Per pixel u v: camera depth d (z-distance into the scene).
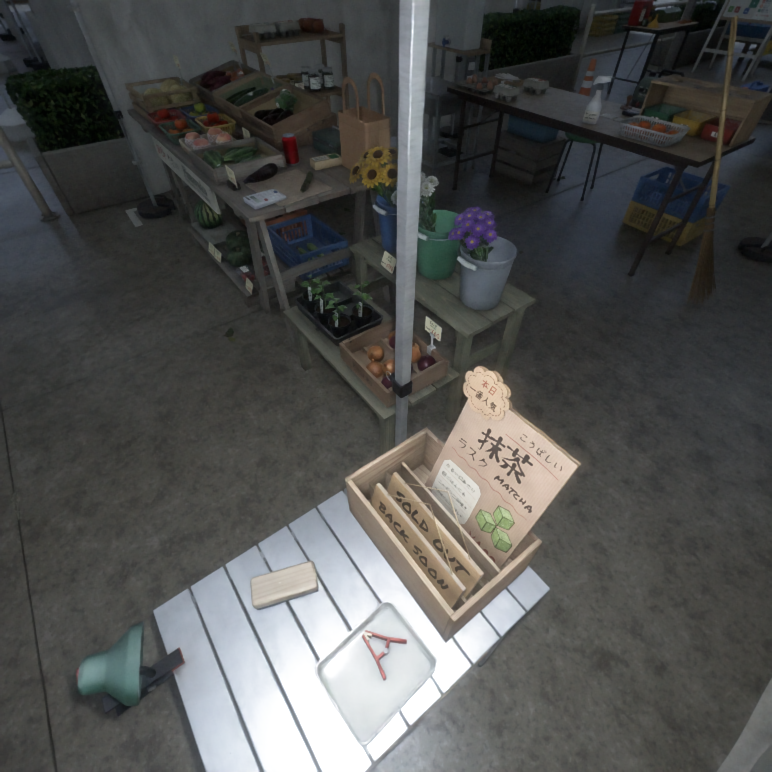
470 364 1.692
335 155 1.986
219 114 2.360
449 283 1.637
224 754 0.621
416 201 0.743
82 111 2.922
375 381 1.438
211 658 0.703
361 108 1.889
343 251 2.406
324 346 1.670
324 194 1.769
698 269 2.301
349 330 1.732
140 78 2.758
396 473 0.823
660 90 2.395
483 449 0.749
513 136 3.510
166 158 2.330
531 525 0.698
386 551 0.775
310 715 0.652
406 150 0.675
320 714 0.653
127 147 3.119
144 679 0.676
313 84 3.030
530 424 0.679
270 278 2.222
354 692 0.669
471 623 0.739
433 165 3.527
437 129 3.331
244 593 0.772
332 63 3.387
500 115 3.332
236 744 0.629
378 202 1.660
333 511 0.882
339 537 0.844
